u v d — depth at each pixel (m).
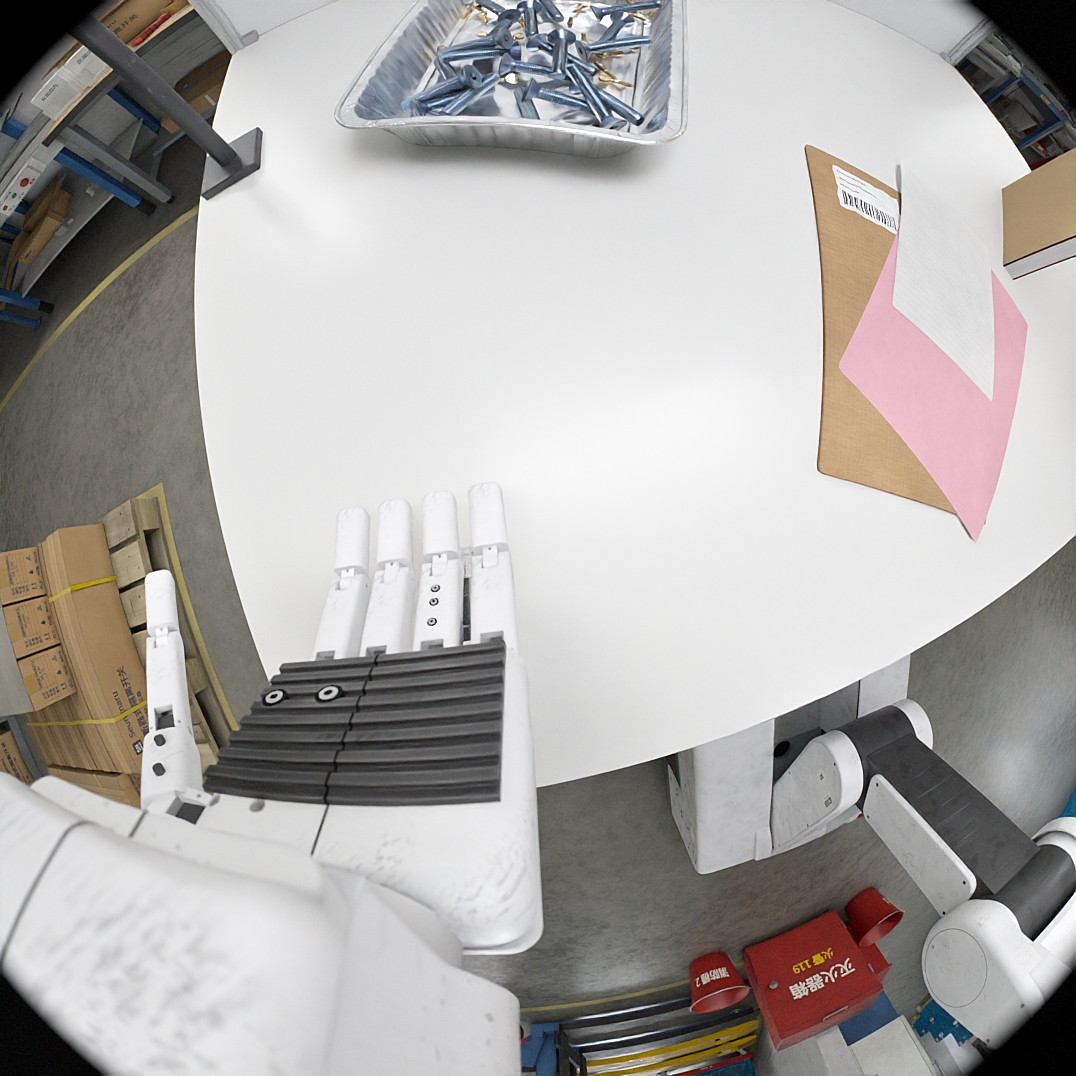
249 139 0.234
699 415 0.266
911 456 0.261
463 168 0.251
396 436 0.270
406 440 0.271
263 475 0.274
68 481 1.085
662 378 0.264
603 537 0.274
